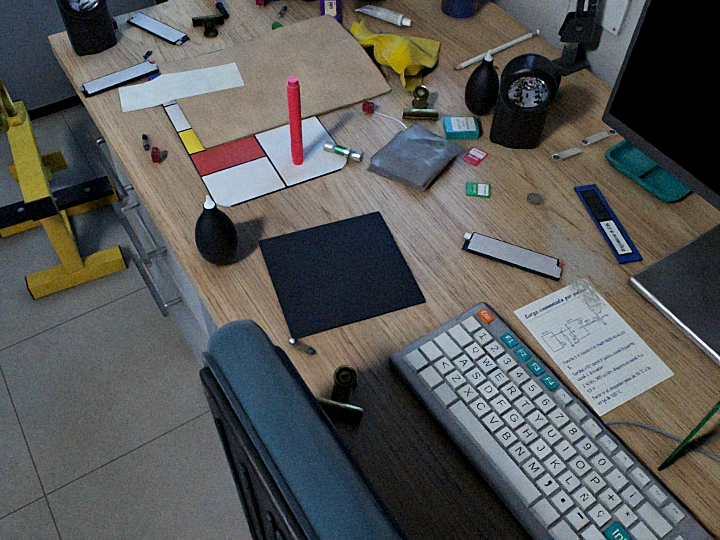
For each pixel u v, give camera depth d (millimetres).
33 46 1872
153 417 1473
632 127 764
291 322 741
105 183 1845
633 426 675
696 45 653
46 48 1896
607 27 1019
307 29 1076
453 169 907
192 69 1023
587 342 736
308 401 450
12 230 1785
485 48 1089
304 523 399
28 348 1575
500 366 695
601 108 998
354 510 397
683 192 866
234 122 947
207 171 890
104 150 2013
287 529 410
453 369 692
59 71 1964
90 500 1355
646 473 629
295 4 1161
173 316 1550
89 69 1031
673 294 766
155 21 1108
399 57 1015
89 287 1691
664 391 701
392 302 761
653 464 650
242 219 841
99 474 1389
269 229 831
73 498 1356
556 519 596
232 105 971
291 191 873
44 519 1328
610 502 605
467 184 886
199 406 1492
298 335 731
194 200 860
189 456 1418
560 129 965
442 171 904
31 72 1920
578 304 769
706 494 632
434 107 990
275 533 461
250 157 909
